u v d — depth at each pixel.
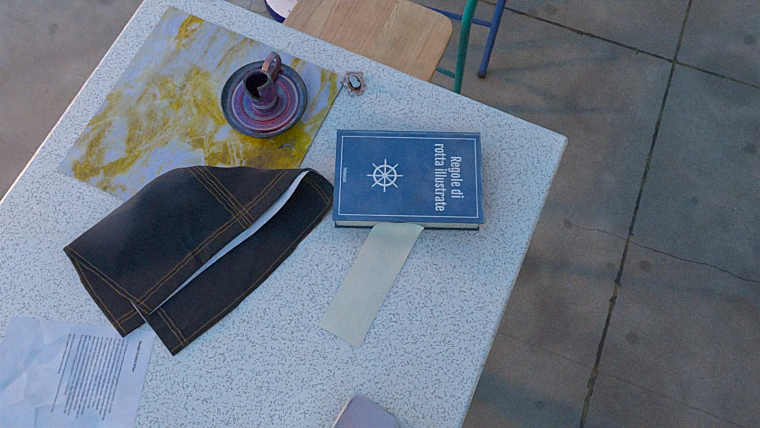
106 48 1.626
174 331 0.652
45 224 0.695
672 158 1.541
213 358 0.647
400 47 1.114
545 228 1.473
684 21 1.683
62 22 1.651
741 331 1.396
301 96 0.744
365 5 1.144
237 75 0.750
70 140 0.731
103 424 0.623
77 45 1.627
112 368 0.642
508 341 1.379
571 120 1.574
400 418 0.629
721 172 1.530
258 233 0.690
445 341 0.657
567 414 1.328
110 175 0.714
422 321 0.664
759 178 1.526
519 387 1.345
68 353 0.646
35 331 0.654
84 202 0.704
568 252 1.453
